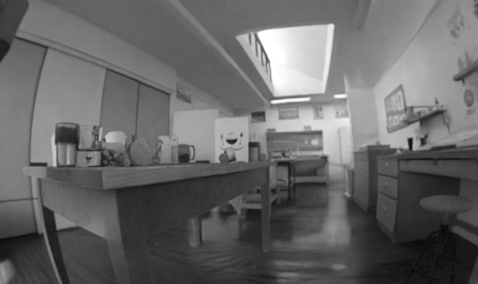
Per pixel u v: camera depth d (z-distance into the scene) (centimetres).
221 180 77.5
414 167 103.3
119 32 217.5
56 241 55.7
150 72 306.9
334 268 115.1
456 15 64.8
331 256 133.9
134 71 271.0
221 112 632.2
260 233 203.6
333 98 586.6
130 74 267.6
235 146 126.4
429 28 115.2
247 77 437.9
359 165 288.9
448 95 117.3
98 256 123.5
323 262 126.7
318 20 222.9
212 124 138.4
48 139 149.5
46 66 134.1
